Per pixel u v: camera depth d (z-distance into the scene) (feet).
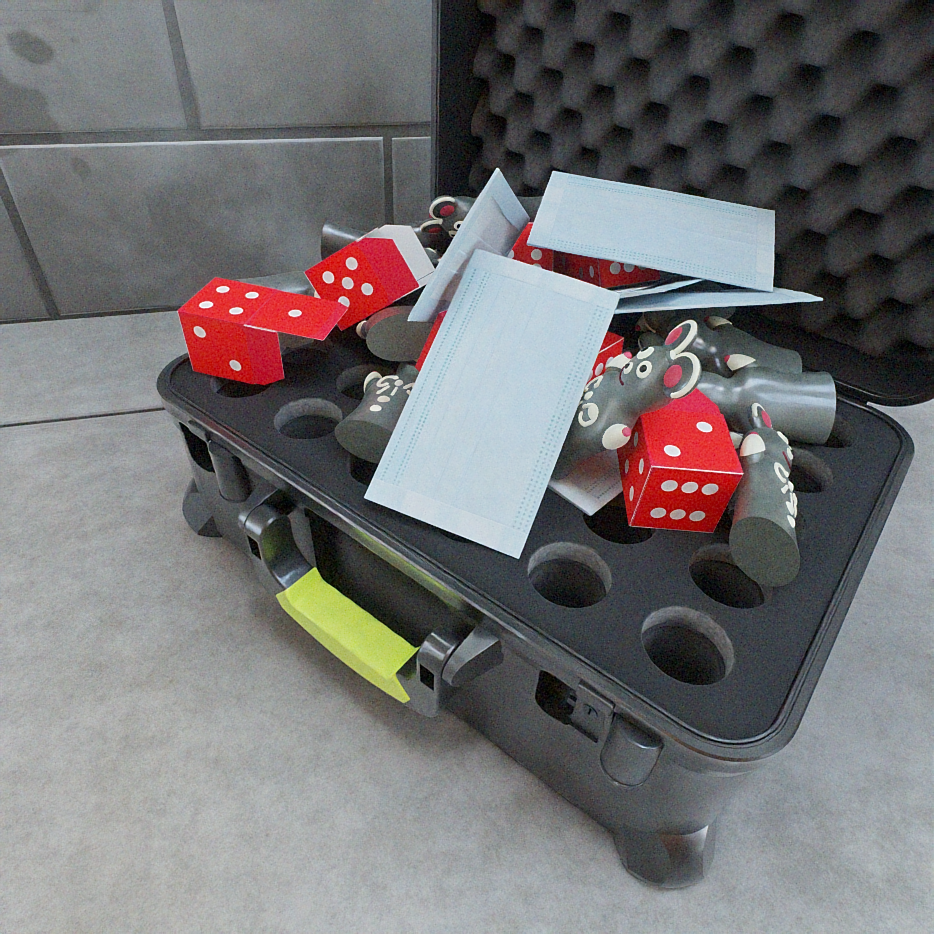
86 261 2.552
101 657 1.589
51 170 2.329
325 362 1.704
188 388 1.597
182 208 2.513
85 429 2.195
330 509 1.327
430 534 1.289
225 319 1.518
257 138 2.427
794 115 1.600
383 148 2.556
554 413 1.310
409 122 2.514
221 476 1.522
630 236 1.623
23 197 2.362
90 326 2.655
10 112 2.196
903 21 1.414
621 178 1.946
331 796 1.380
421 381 1.351
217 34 2.193
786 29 1.562
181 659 1.595
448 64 1.952
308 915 1.224
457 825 1.350
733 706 1.052
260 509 1.391
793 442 1.549
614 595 1.201
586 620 1.158
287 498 1.445
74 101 2.219
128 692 1.527
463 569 1.229
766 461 1.253
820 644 1.143
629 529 1.452
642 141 1.851
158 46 2.178
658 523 1.312
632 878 1.293
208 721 1.485
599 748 1.194
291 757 1.435
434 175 2.134
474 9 1.938
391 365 1.707
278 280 1.779
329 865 1.286
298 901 1.240
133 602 1.707
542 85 1.969
